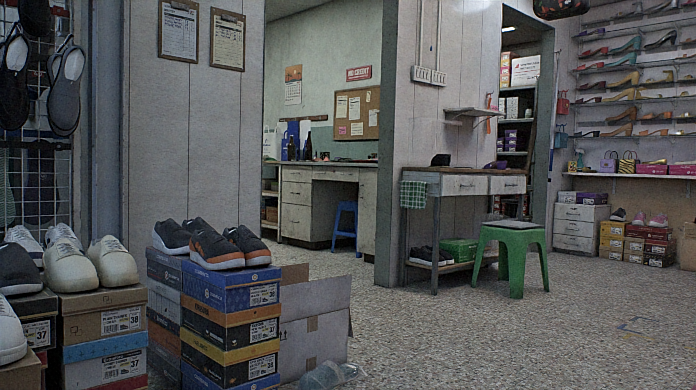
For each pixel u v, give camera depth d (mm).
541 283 3325
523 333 2289
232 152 2274
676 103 4208
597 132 4556
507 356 1999
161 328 1714
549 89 4468
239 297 1405
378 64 4481
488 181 3258
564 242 4559
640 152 4422
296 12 5342
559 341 2193
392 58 3017
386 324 2364
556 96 4410
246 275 1412
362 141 4648
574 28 4709
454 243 3160
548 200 4545
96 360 1146
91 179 1867
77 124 1666
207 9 2145
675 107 4214
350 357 1942
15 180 2930
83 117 1886
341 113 4830
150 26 1982
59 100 1506
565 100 4485
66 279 1127
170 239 1645
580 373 1847
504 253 3352
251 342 1443
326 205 4387
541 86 4522
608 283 3381
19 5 1530
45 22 1545
